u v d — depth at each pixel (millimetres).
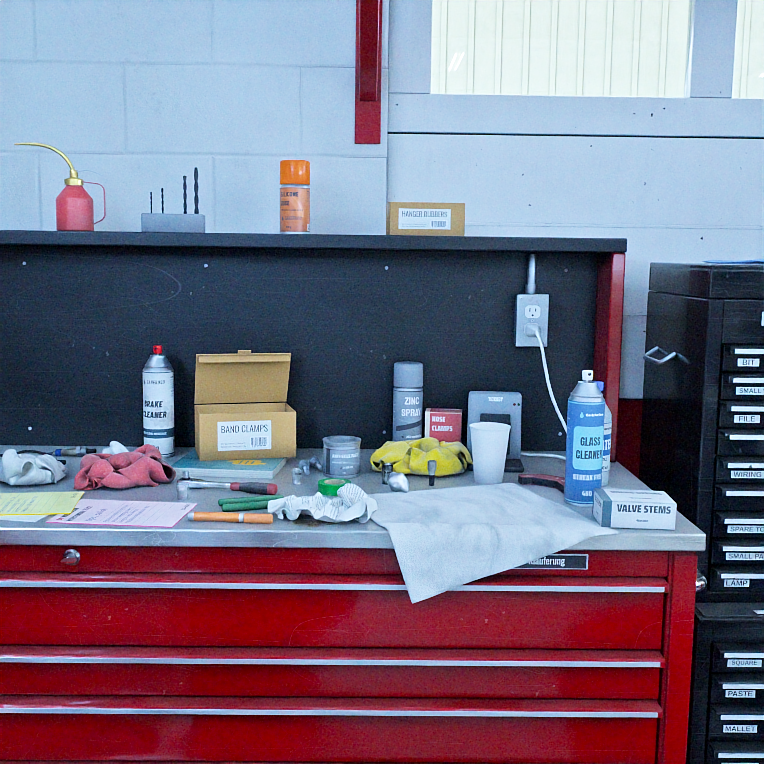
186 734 1630
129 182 2243
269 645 1611
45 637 1605
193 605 1601
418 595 1561
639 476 2255
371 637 1611
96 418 2202
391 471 1879
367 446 2217
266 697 1627
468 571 1560
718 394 1838
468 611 1608
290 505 1618
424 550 1553
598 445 1724
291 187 2059
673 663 1617
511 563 1554
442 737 1636
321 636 1610
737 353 1798
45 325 2173
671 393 2027
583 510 1708
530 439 2219
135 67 2210
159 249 2154
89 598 1597
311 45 2208
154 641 1608
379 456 1968
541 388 2204
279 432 2029
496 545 1554
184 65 2210
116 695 1627
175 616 1603
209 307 2172
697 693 1840
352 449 1921
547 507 1716
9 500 1709
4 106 2218
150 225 2071
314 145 2236
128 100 2219
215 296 2169
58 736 1628
